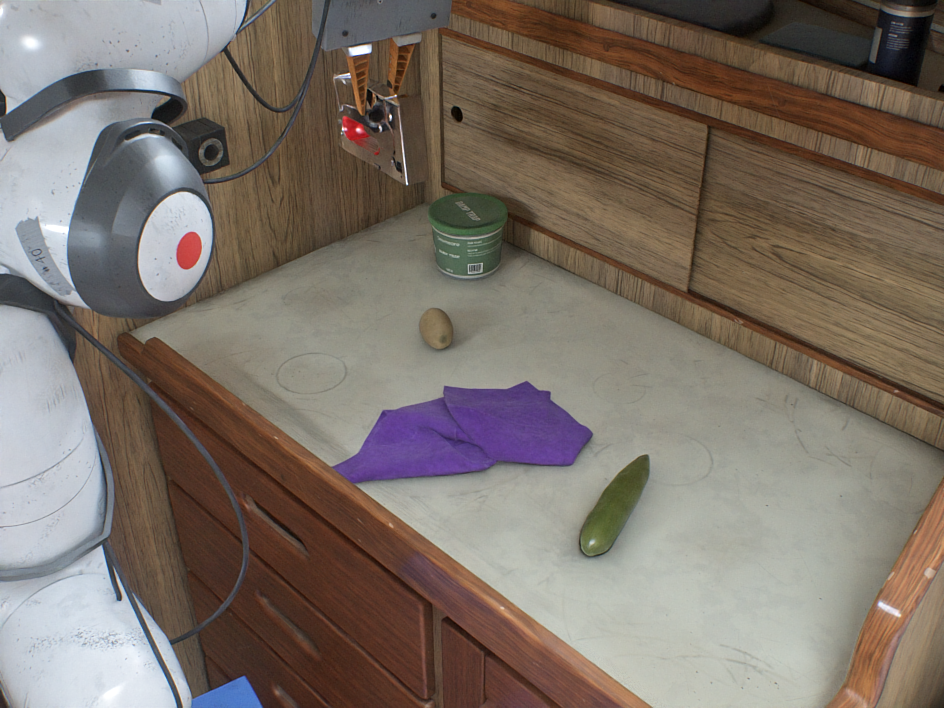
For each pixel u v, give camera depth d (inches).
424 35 60.60
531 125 57.70
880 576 41.31
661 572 41.55
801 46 48.68
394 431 47.76
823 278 48.81
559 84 55.07
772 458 46.95
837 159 45.27
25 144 25.92
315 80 57.28
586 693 36.29
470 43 58.27
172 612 66.08
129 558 61.82
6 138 25.96
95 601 30.84
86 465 28.16
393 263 60.79
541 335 54.82
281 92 56.07
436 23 43.44
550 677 37.55
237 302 57.56
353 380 51.80
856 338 48.84
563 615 39.84
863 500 44.75
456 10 57.50
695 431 48.49
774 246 50.04
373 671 49.69
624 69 51.39
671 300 55.20
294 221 60.23
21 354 25.53
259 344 54.33
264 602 57.12
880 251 46.20
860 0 55.18
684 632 39.15
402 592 44.36
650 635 39.05
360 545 44.16
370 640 48.54
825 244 48.02
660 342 54.24
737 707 36.51
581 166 56.27
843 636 38.96
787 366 51.52
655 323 55.65
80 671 28.94
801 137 46.02
